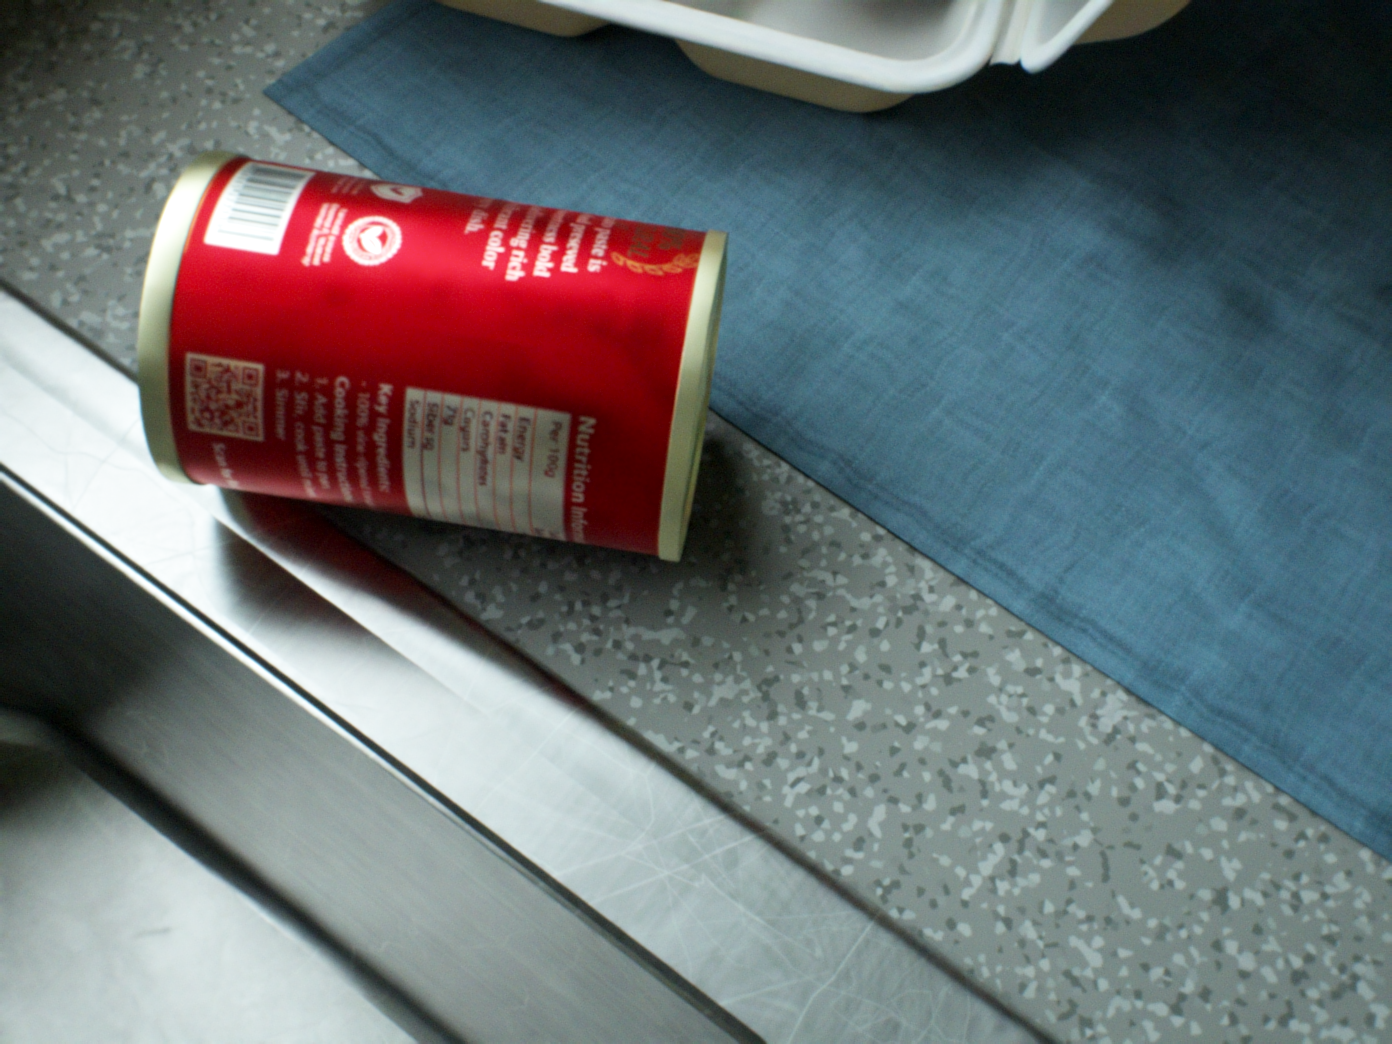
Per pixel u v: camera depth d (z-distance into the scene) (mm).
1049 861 378
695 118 478
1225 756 392
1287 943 371
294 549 403
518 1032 464
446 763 380
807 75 461
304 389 357
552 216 374
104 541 404
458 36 489
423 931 455
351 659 391
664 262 364
